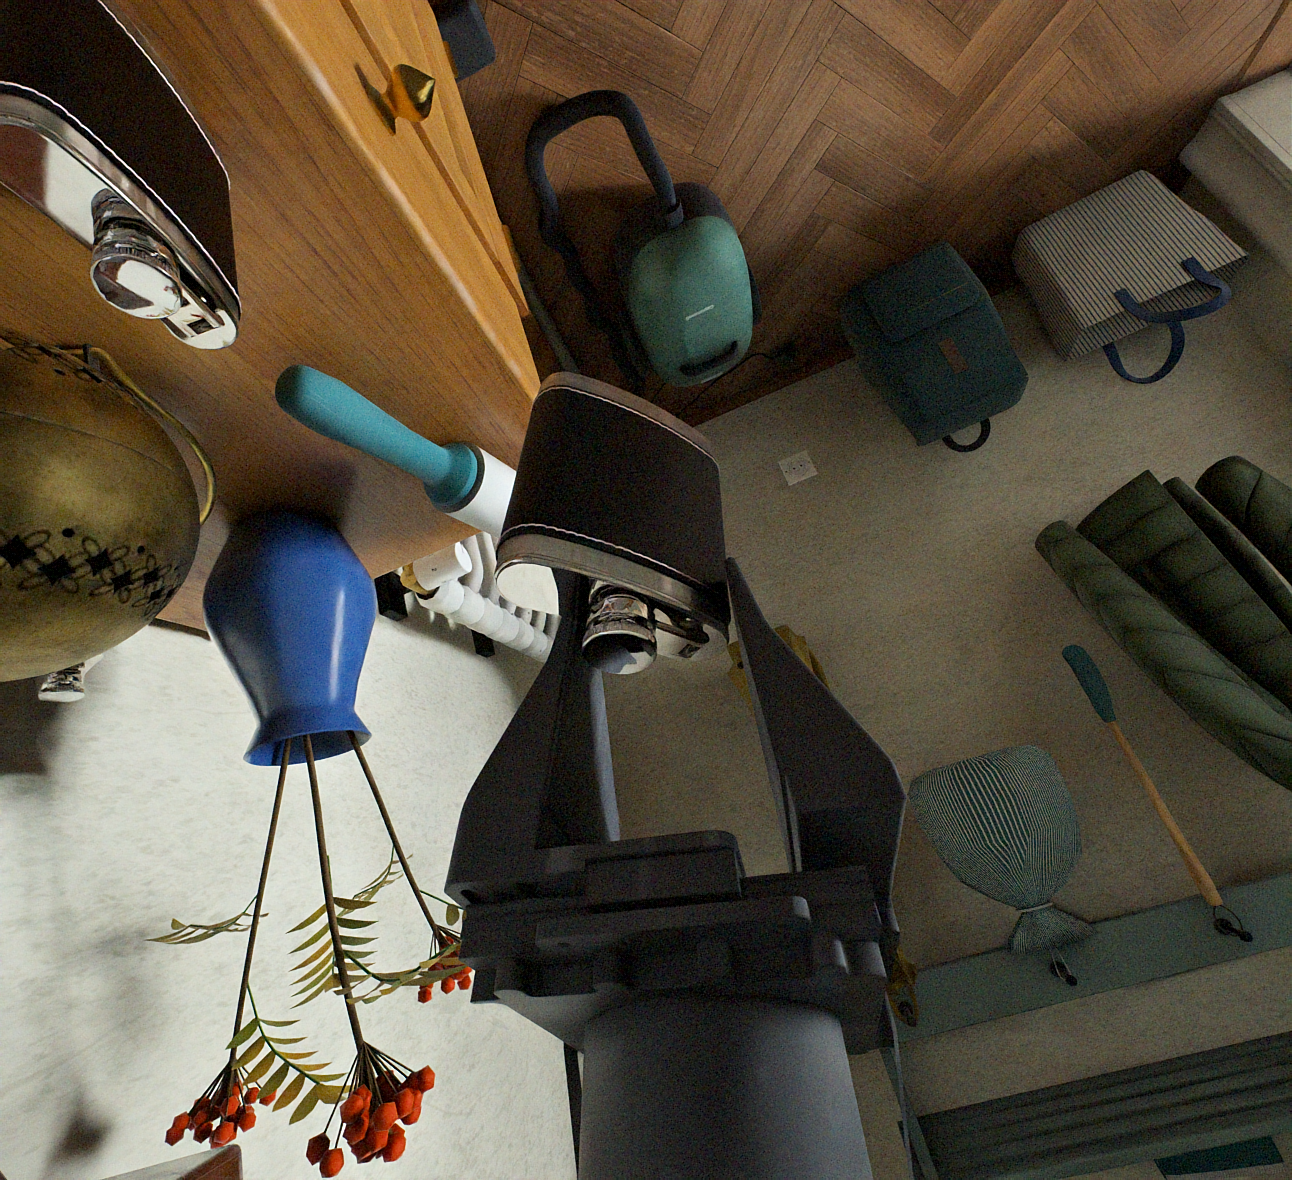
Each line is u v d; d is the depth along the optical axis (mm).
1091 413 1503
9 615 213
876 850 123
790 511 1643
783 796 124
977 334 1373
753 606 151
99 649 260
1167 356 1491
